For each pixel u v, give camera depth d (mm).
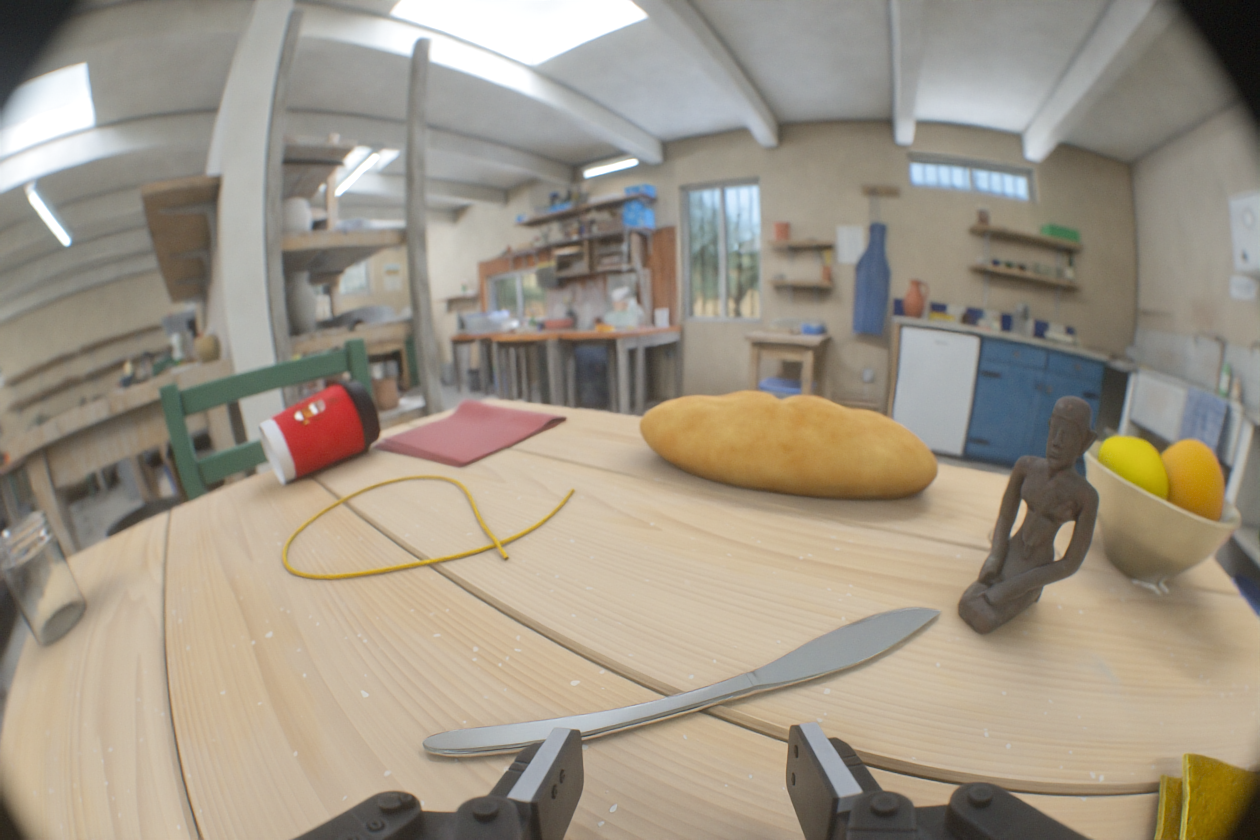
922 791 82
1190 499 88
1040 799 58
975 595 144
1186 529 79
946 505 254
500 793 69
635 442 416
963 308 2338
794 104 2218
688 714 129
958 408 2162
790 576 200
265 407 804
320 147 801
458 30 1322
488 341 4549
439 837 51
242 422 807
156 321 2622
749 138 2778
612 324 3985
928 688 119
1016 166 1705
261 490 321
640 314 3719
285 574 198
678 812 93
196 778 66
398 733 115
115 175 847
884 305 2631
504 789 71
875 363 2883
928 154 2091
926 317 2532
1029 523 135
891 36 1154
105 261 1703
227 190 564
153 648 113
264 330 763
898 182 2291
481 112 2298
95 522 1482
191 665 114
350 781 92
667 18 1195
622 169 3486
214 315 998
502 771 106
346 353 644
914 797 81
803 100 2133
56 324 1337
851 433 263
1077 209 1481
